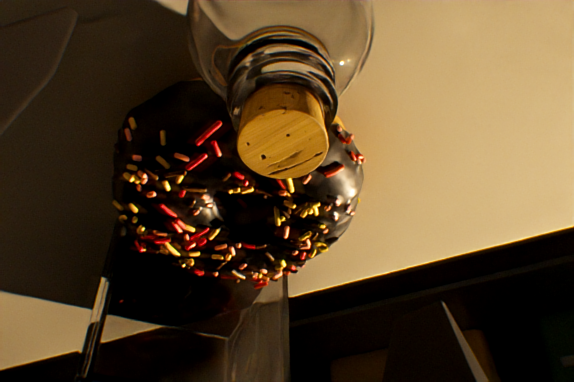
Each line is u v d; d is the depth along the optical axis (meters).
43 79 0.052
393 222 0.258
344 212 0.211
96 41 0.194
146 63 0.200
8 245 0.266
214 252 0.221
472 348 1.515
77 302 0.297
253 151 0.097
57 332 0.317
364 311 1.494
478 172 0.237
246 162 0.099
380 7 0.186
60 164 0.232
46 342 0.324
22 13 0.186
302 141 0.095
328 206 0.203
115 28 0.190
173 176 0.191
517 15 0.189
